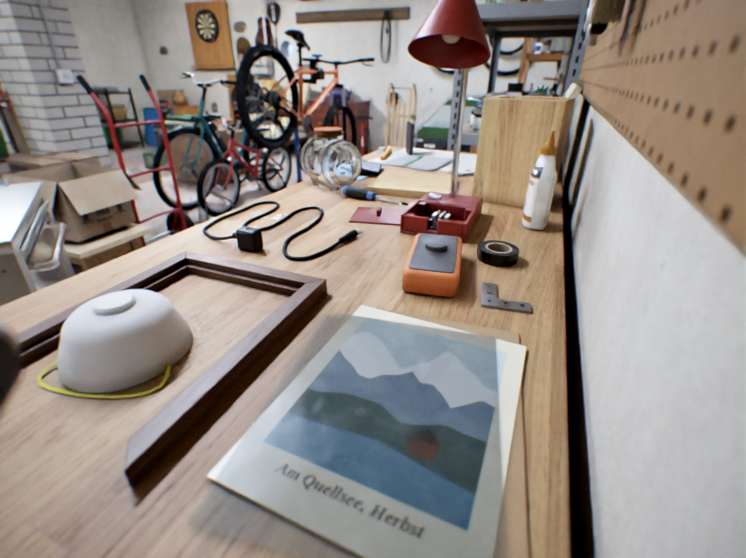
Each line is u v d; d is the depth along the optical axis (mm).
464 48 616
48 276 1153
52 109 2720
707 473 153
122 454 301
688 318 196
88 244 1958
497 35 2087
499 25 1683
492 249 638
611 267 385
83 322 361
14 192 1216
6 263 895
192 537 248
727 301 163
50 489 275
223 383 352
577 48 1263
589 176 695
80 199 1844
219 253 634
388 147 1432
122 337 356
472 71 5049
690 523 157
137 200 3830
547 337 440
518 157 829
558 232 733
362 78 5645
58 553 239
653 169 309
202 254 582
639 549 198
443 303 503
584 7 1215
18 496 270
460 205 763
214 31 6161
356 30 5411
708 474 152
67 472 287
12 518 257
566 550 243
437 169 1200
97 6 6183
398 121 5153
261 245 642
